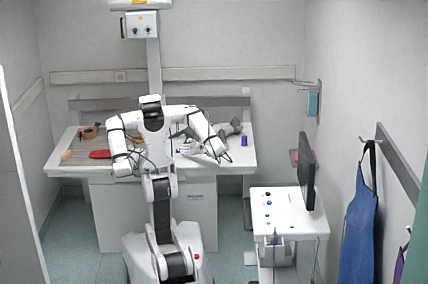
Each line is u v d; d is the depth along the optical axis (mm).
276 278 2841
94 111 4183
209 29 3869
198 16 3826
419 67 1598
